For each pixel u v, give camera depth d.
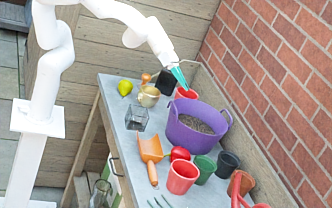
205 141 1.818
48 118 1.909
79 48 2.180
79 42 2.162
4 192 2.515
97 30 2.152
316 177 1.513
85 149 2.344
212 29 2.291
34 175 2.041
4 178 2.601
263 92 1.838
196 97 2.123
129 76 2.352
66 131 2.444
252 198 1.755
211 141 1.832
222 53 2.170
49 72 1.761
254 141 1.817
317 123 1.543
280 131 1.710
